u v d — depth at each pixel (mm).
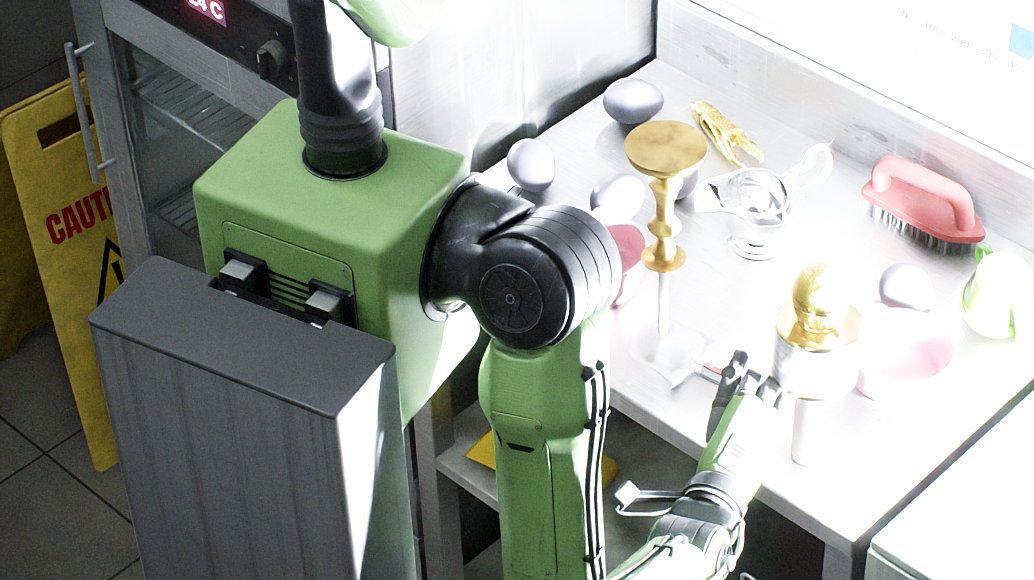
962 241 2498
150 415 1694
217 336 1638
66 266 3362
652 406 2346
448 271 1679
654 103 2703
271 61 2571
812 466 2272
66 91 3281
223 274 1689
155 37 2797
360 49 1632
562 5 2664
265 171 1691
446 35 2519
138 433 1719
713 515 2100
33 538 3406
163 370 1646
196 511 1747
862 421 2320
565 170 2665
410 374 1726
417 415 2769
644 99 2695
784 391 2180
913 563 2144
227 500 1713
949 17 2461
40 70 4037
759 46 2688
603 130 2725
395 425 1668
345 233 1631
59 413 3619
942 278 2494
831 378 2150
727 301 2473
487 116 2653
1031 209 2495
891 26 2538
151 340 1636
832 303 2104
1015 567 2137
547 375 1676
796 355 2138
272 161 1700
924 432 2305
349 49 1621
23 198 3281
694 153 2239
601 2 2723
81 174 3336
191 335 1639
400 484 1711
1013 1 2381
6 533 3415
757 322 2445
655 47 2869
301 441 1610
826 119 2667
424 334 1726
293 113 1748
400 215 1645
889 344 2390
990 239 2544
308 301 1659
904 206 2538
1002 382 2360
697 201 2462
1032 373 2370
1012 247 2532
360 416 1607
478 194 1700
